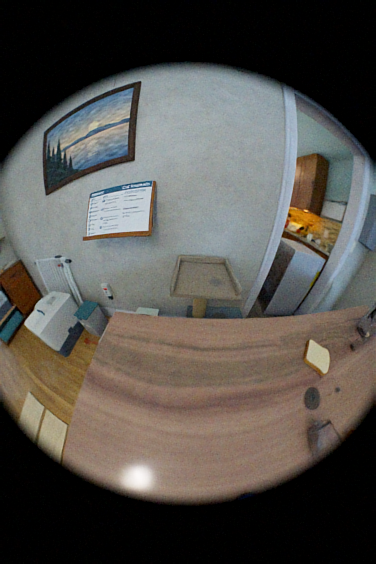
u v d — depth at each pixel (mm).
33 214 495
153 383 219
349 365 152
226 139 344
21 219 479
